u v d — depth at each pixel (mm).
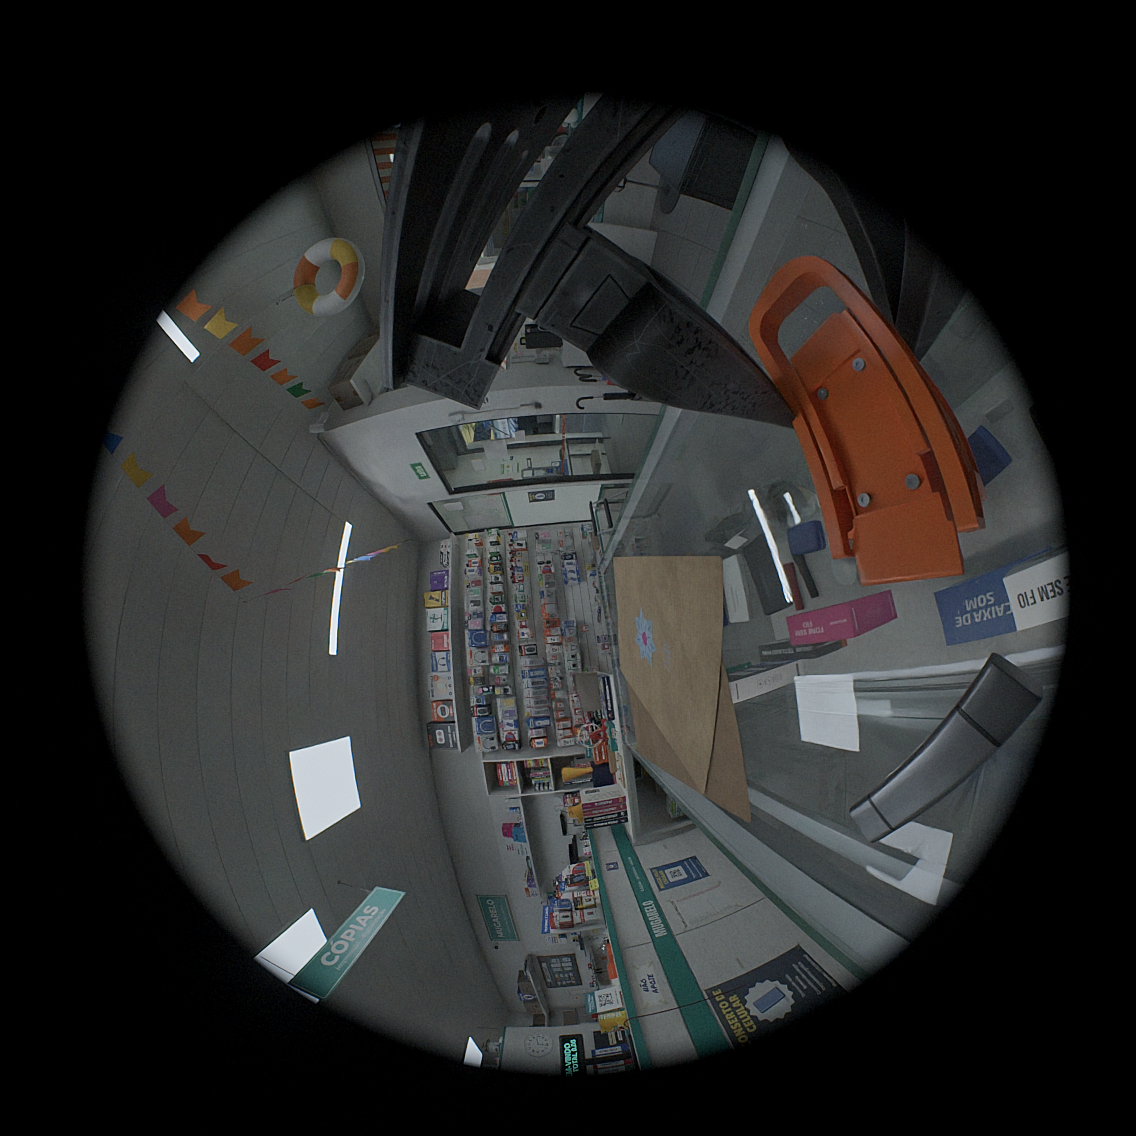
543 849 2423
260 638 956
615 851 1287
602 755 1875
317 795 1009
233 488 774
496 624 2940
